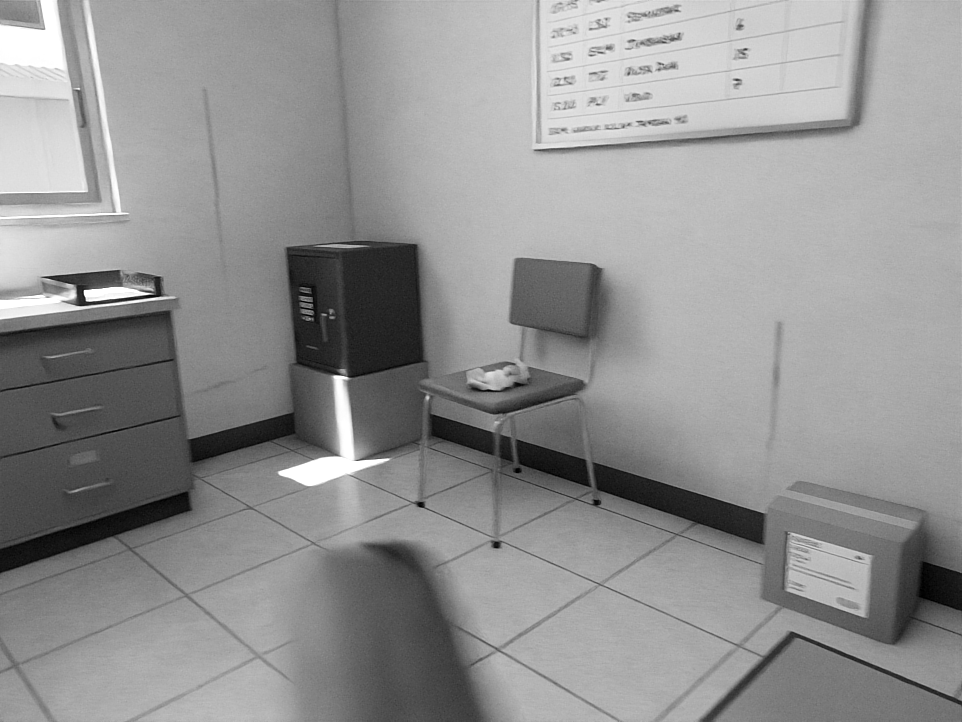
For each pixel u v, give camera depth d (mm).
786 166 2000
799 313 2046
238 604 2013
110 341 2301
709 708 1574
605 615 1910
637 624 1869
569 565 2159
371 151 3237
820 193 1951
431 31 2845
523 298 2608
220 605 2012
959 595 1899
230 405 3145
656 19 2173
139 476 2424
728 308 2190
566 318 2454
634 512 2488
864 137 1856
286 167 3165
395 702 222
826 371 2024
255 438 3249
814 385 2054
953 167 1739
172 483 2503
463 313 3010
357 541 2342
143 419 2405
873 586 1766
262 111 3056
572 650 1773
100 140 2703
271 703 1627
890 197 1839
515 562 2185
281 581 2121
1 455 2145
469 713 218
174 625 1929
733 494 2292
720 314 2211
